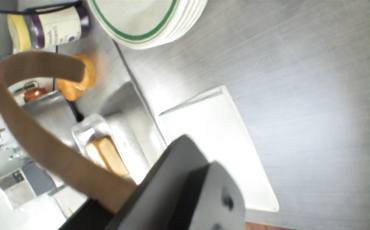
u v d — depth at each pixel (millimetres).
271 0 243
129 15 334
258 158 346
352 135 240
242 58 297
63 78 130
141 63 447
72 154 68
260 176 349
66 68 126
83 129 763
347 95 229
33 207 4328
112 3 350
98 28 501
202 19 313
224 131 363
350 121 236
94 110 707
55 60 122
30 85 1330
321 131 264
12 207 3724
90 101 699
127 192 67
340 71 224
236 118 343
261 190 358
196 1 262
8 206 4037
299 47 244
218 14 294
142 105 508
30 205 4301
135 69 469
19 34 406
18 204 3799
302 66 250
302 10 226
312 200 309
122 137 557
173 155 57
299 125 281
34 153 74
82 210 68
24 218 4171
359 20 194
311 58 240
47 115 758
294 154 302
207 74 347
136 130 574
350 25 201
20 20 405
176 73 392
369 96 213
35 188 3991
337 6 202
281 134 304
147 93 475
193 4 265
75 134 752
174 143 62
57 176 74
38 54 114
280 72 271
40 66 118
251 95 311
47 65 121
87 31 517
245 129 340
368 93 213
